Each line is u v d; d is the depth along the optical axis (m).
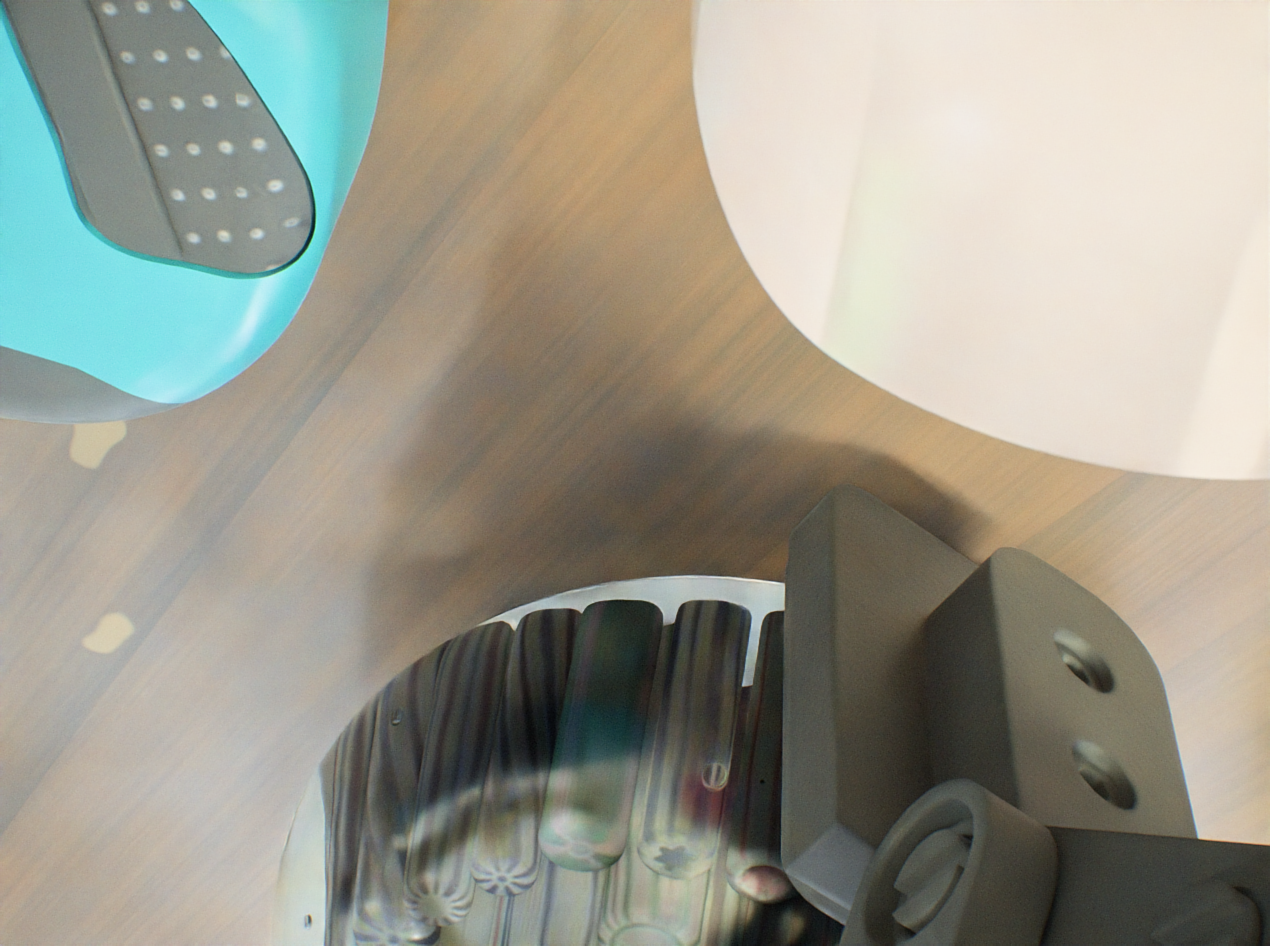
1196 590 0.174
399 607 0.190
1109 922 0.117
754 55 0.061
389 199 0.159
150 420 0.178
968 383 0.060
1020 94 0.054
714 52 0.063
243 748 0.207
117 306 0.140
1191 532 0.170
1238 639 0.177
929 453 0.168
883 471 0.170
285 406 0.175
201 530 0.186
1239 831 0.194
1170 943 0.109
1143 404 0.059
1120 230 0.055
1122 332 0.057
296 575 0.189
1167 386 0.058
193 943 0.232
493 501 0.179
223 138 0.129
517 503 0.178
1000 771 0.136
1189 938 0.108
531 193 0.156
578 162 0.154
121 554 0.190
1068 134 0.054
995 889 0.120
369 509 0.182
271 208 0.133
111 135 0.130
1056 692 0.145
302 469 0.179
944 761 0.142
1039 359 0.059
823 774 0.137
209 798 0.213
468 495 0.179
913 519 0.173
